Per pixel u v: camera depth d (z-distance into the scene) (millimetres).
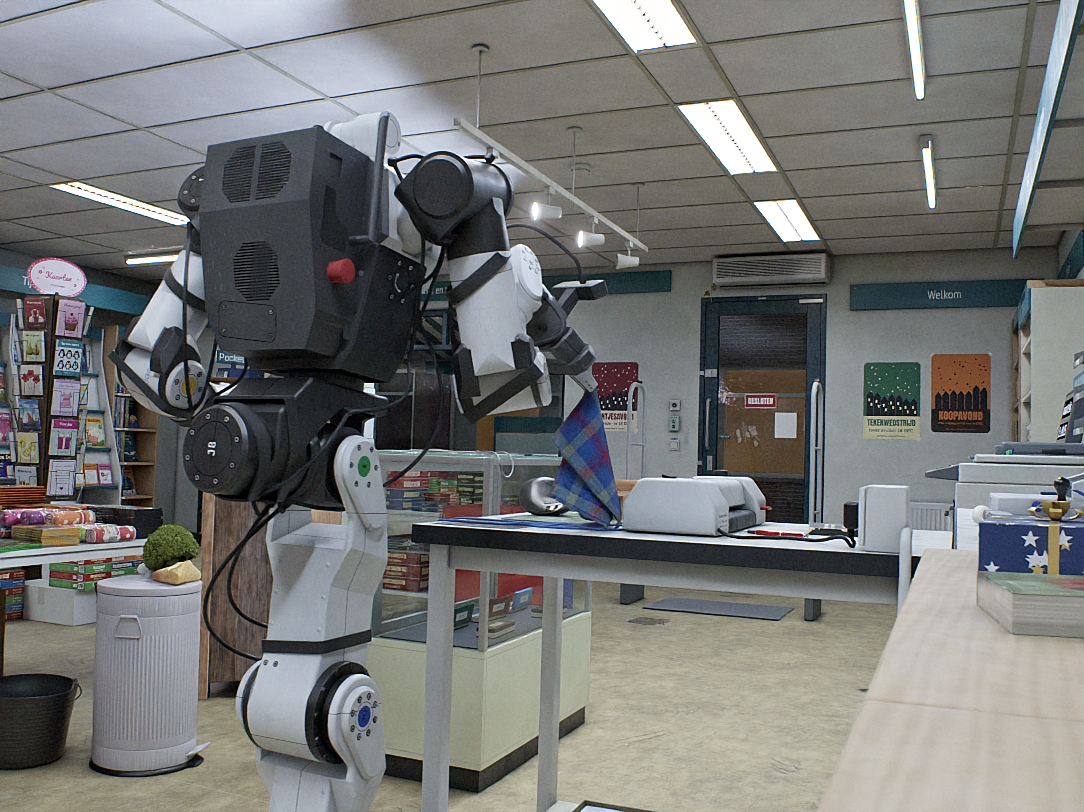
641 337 8228
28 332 5658
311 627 1348
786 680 4413
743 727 3611
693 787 2927
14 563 3123
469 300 1325
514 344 1335
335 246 1288
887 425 7383
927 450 7256
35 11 3629
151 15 3664
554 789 2104
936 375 7261
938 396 7246
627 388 8250
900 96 4261
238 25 3748
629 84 4258
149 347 1443
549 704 2102
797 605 6758
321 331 1278
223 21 3713
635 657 4849
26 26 3765
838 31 3638
